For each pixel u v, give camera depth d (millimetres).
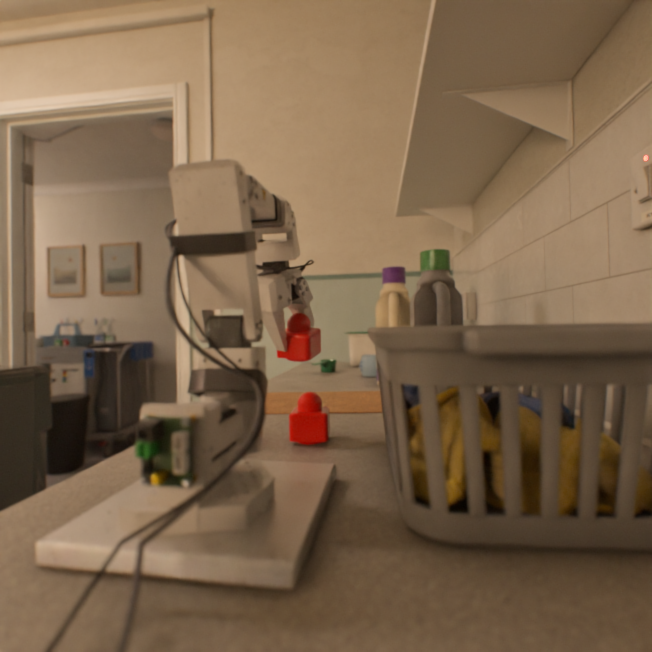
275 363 1672
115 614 198
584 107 599
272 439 507
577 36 539
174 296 3819
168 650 175
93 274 3935
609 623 186
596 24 518
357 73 1640
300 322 506
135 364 3591
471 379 241
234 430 300
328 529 278
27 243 2006
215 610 200
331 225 1647
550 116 644
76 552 236
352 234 1635
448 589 212
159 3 1761
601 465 274
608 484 275
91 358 3274
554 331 208
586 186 580
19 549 260
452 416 321
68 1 1755
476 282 1213
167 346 3823
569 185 630
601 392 234
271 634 183
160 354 3831
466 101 690
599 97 560
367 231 1627
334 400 757
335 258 1643
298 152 1669
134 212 3884
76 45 1813
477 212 1223
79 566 235
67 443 2946
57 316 3983
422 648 174
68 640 182
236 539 240
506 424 241
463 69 604
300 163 1668
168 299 271
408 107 1611
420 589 213
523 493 287
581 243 597
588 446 237
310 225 1659
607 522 240
